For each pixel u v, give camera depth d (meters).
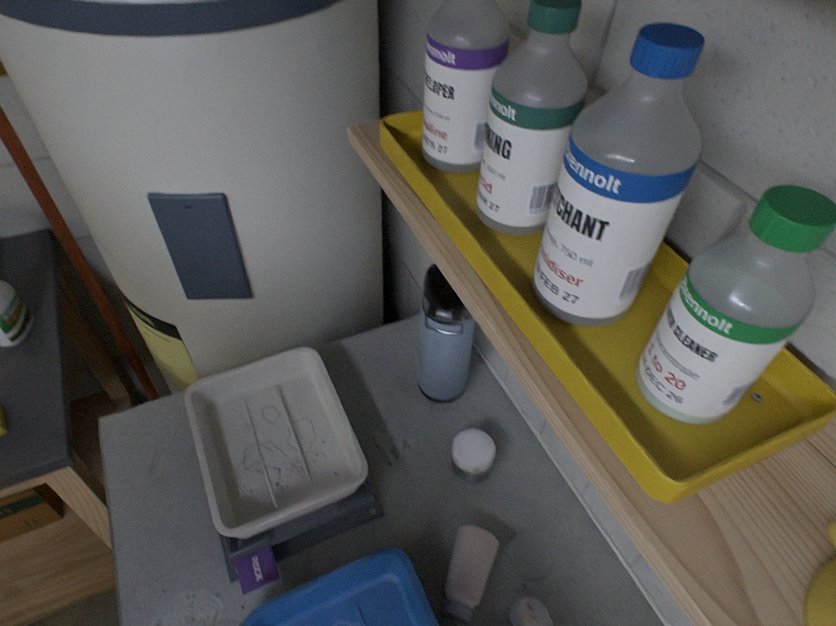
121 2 0.601
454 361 0.847
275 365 0.888
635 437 0.378
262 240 0.851
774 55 0.406
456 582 0.713
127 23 0.608
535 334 0.452
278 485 0.792
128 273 0.930
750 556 0.361
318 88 0.746
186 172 0.744
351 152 0.865
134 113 0.684
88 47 0.631
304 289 0.960
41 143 1.140
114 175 0.761
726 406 0.400
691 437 0.411
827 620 0.328
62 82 0.674
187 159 0.731
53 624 1.522
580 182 0.394
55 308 1.105
